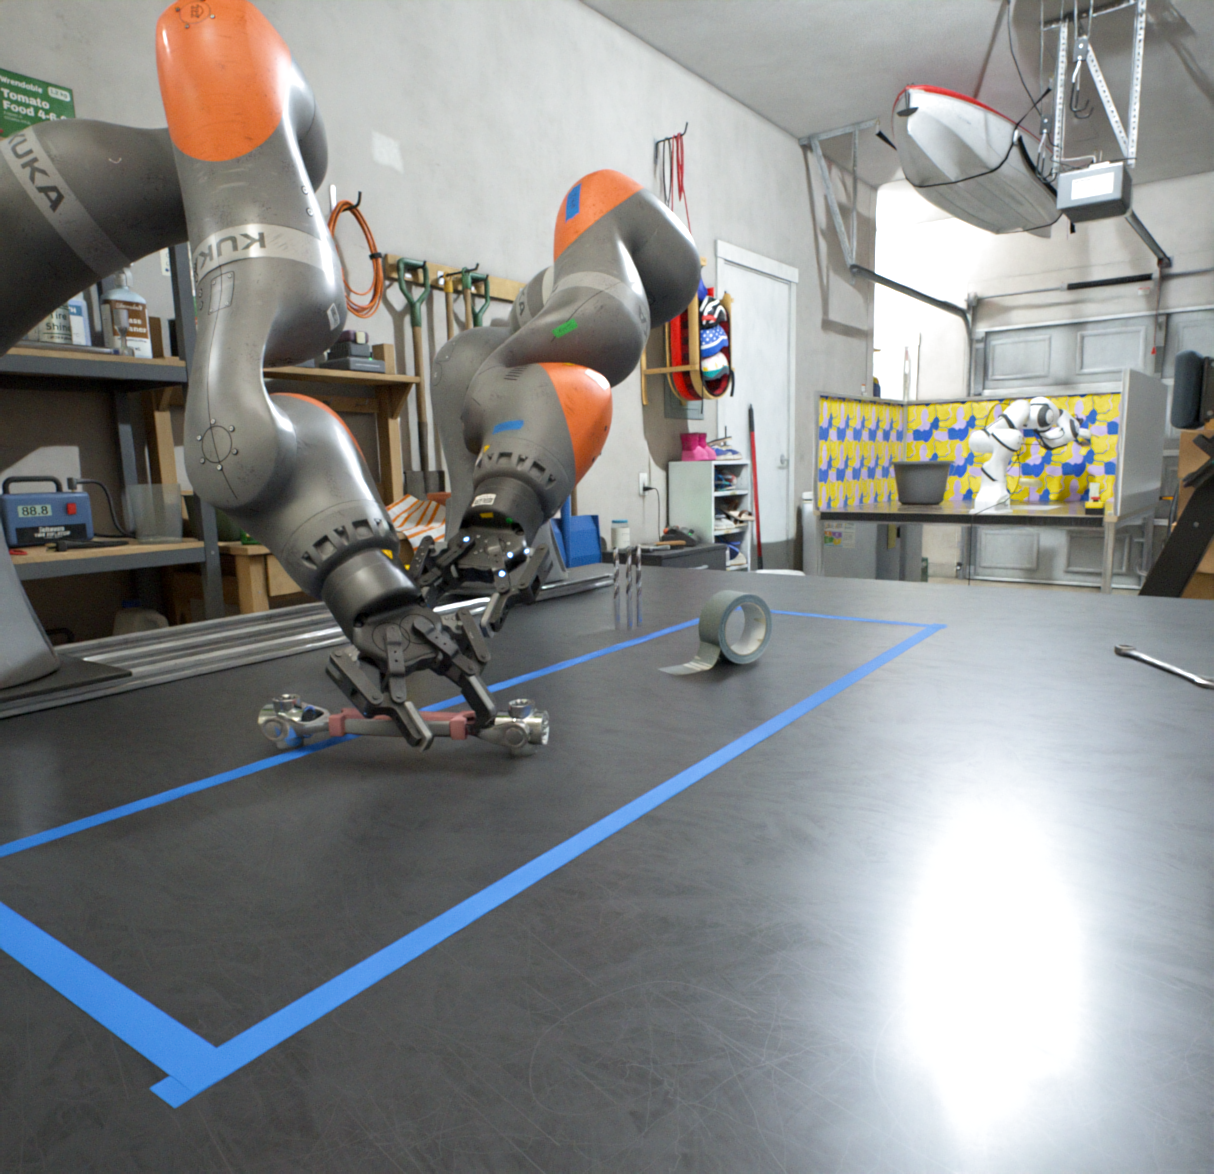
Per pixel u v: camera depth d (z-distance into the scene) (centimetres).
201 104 76.7
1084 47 326.0
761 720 78.7
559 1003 38.1
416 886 49.0
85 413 236.8
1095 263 683.0
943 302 672.4
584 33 384.2
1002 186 521.1
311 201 82.0
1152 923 43.6
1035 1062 33.8
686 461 461.9
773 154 528.0
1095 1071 33.2
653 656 105.5
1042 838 53.4
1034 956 40.9
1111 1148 29.6
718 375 426.4
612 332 102.3
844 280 625.4
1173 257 652.1
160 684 97.0
